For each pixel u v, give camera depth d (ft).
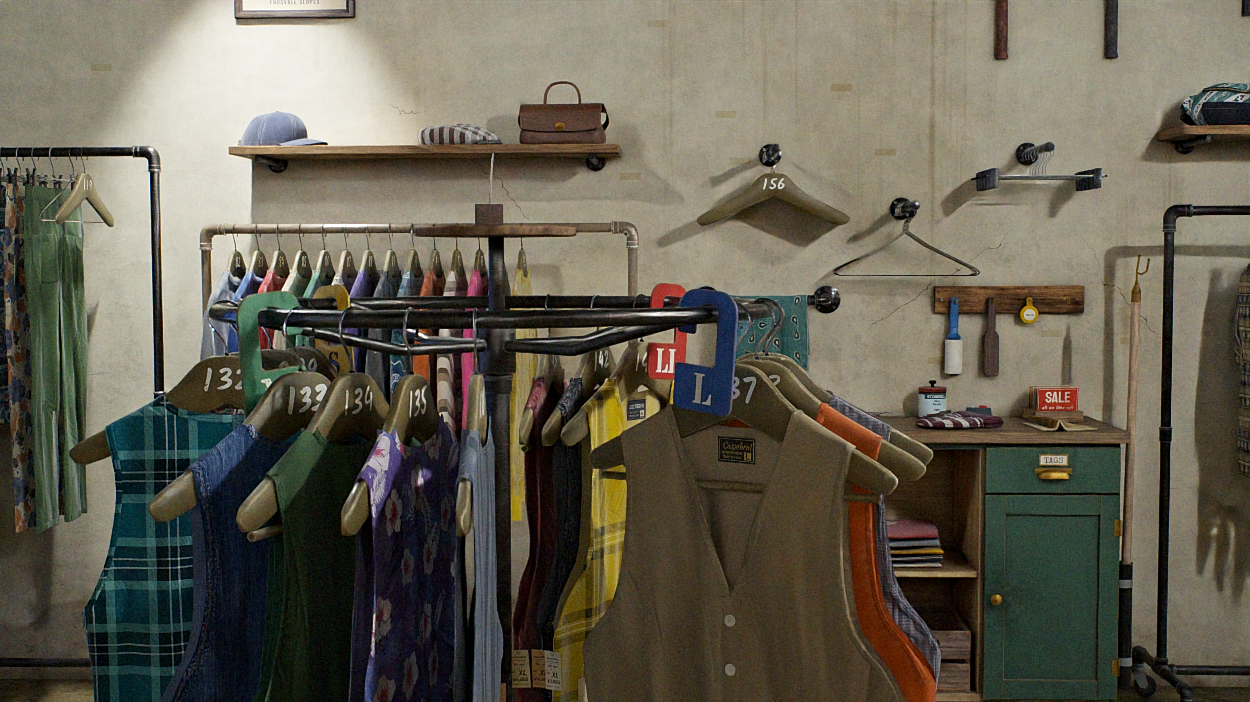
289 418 5.572
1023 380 14.448
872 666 5.709
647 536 6.223
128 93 14.582
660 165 14.445
